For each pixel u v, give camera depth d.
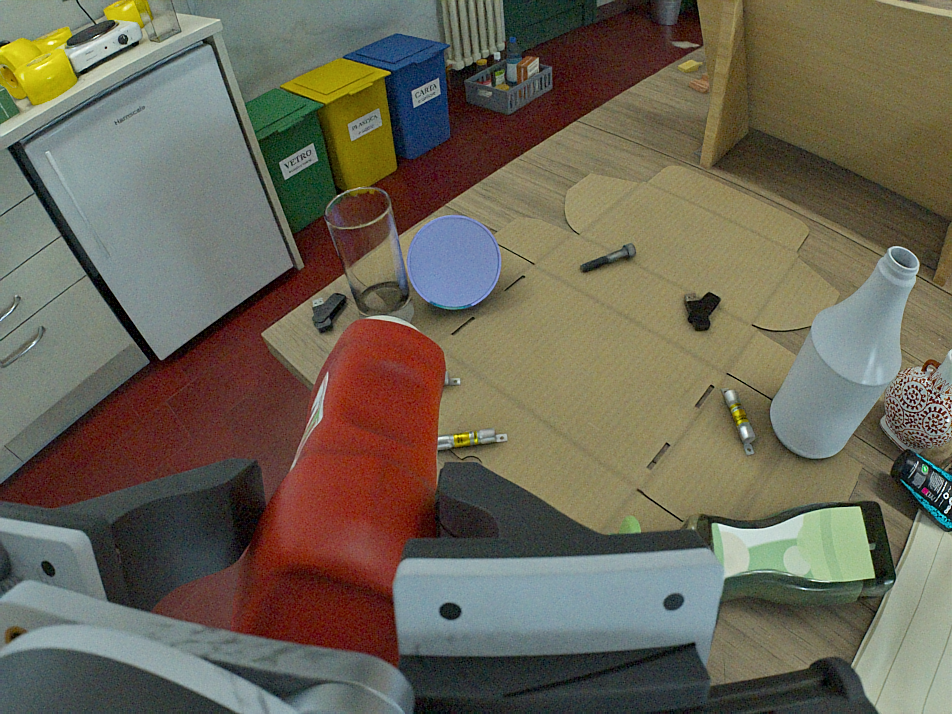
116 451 1.506
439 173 2.251
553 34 3.133
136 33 1.218
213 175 1.497
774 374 0.525
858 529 0.366
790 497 0.441
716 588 0.067
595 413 0.520
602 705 0.061
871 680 0.330
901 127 0.583
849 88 0.596
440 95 2.243
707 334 0.567
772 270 0.619
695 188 0.732
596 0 3.207
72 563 0.070
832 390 0.391
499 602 0.068
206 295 1.681
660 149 0.808
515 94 2.664
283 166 1.880
